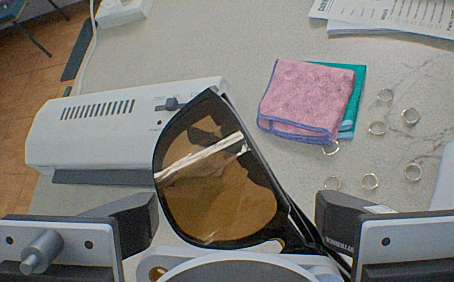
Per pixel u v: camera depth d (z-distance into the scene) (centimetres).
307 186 46.6
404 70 48.4
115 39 76.6
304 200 46.0
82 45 246.5
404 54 49.5
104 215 15.4
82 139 55.7
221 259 8.7
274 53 58.3
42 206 63.0
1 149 232.6
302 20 59.3
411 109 45.6
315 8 57.8
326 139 46.5
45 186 65.0
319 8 57.5
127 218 16.3
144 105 53.5
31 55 272.1
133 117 53.3
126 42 74.5
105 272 11.4
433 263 11.2
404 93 47.0
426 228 11.2
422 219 11.5
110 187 58.8
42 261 10.4
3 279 11.2
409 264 11.3
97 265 11.8
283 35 59.3
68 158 56.8
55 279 11.1
